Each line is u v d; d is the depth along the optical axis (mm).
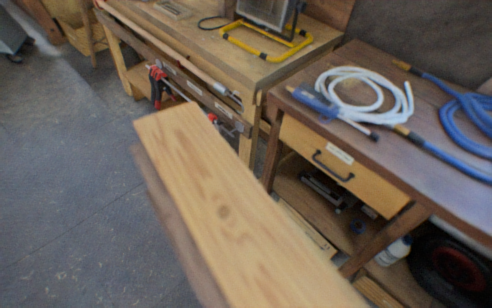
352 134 668
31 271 1230
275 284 368
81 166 1606
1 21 2150
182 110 579
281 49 908
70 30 2229
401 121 671
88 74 2187
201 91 1115
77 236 1335
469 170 600
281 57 843
